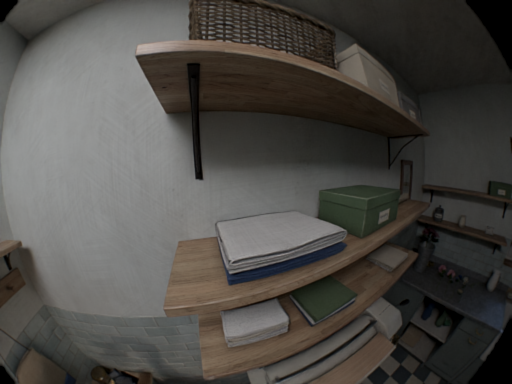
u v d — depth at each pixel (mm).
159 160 407
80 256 357
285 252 273
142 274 432
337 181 598
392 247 694
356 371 335
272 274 272
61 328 312
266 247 277
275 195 522
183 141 418
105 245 385
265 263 264
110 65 303
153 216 423
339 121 521
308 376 391
